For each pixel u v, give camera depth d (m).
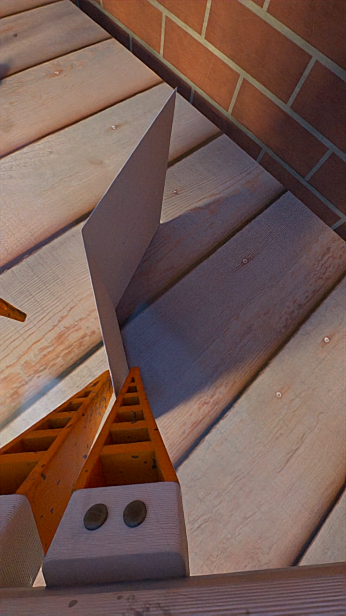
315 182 0.441
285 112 0.404
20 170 0.293
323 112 0.365
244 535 0.212
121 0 0.491
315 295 0.293
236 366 0.255
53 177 0.296
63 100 0.336
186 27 0.432
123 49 0.385
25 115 0.320
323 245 0.317
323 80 0.340
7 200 0.279
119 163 0.315
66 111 0.331
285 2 0.316
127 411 0.076
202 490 0.218
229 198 0.321
